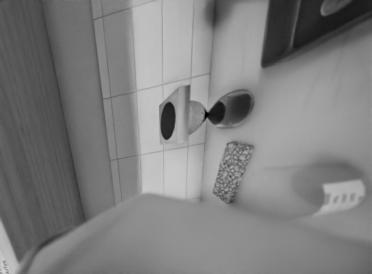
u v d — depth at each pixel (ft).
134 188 1.135
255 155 0.643
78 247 0.186
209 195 1.004
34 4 0.745
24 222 0.490
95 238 0.188
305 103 0.460
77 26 0.865
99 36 0.853
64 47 0.903
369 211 0.363
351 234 0.396
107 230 0.198
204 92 0.899
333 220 0.427
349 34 0.364
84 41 0.885
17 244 0.448
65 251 0.190
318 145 0.441
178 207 0.192
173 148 1.018
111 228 0.200
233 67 0.706
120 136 1.021
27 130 0.565
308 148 0.465
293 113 0.493
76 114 1.020
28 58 0.630
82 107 1.003
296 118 0.486
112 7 0.808
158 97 0.927
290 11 0.459
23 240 0.476
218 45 0.784
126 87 0.924
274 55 0.498
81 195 1.217
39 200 0.596
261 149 0.614
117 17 0.820
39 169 0.621
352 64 0.365
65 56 0.917
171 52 0.850
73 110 1.014
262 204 0.635
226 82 0.757
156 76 0.893
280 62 0.469
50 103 0.811
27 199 0.519
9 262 0.444
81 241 0.199
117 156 1.067
